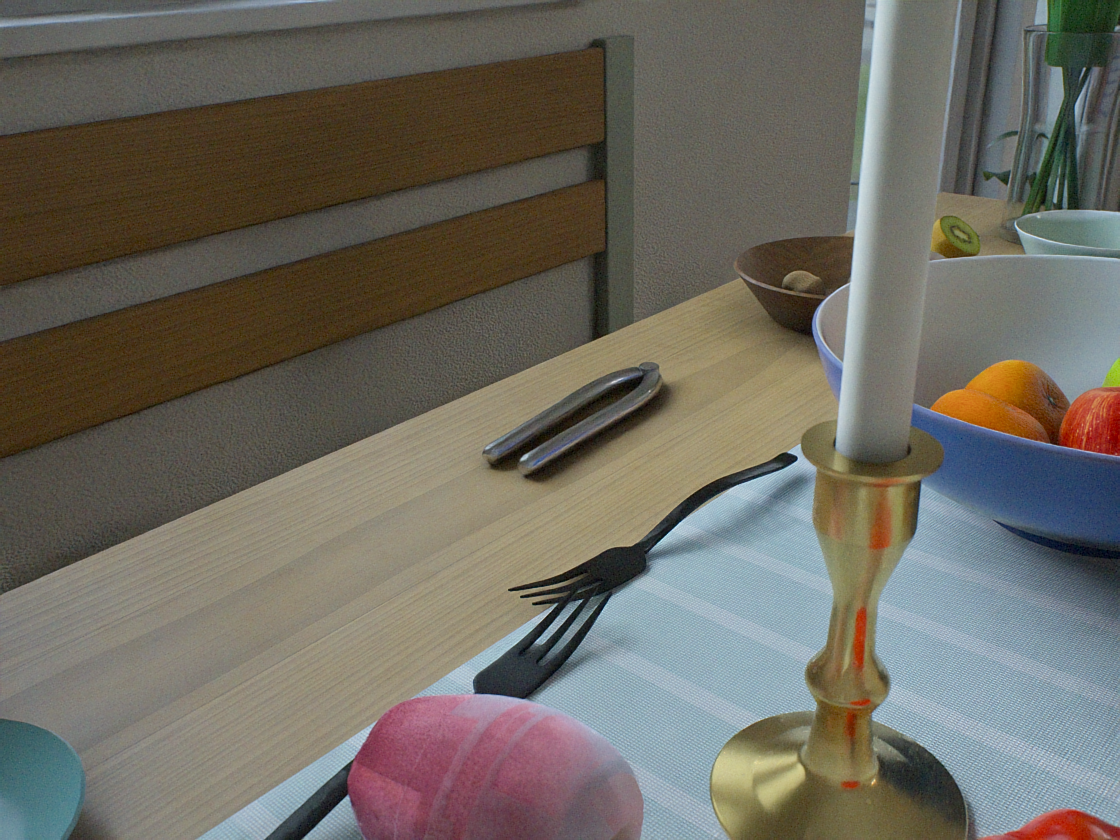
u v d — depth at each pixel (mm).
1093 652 459
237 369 1116
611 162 1472
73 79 944
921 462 317
